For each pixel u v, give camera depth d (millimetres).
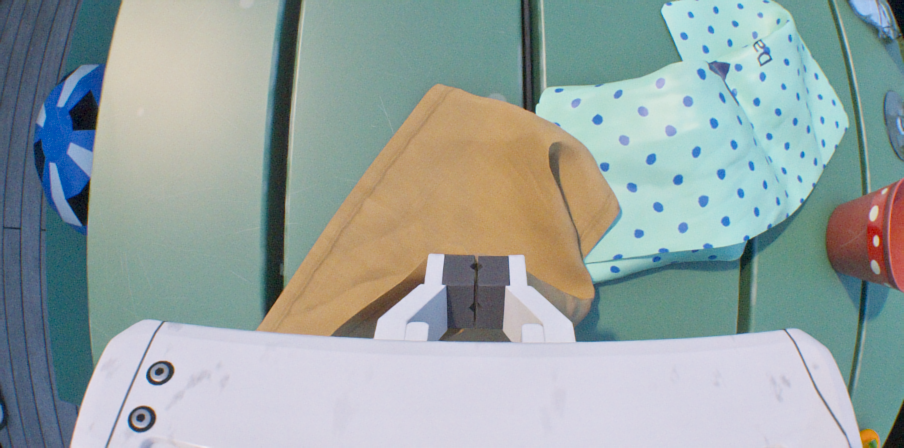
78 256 570
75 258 570
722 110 252
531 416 106
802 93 291
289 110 1022
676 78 253
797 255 309
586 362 117
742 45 313
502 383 113
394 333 138
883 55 326
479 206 299
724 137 253
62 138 442
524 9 1053
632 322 302
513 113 286
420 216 299
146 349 119
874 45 325
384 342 125
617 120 269
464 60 306
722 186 256
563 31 310
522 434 102
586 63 309
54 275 567
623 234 278
